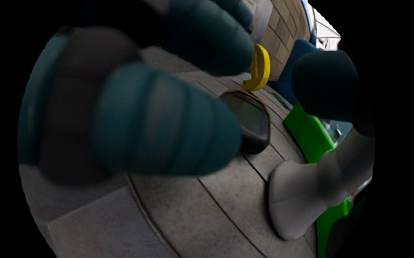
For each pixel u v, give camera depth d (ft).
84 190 0.380
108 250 0.321
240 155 0.304
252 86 0.548
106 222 0.448
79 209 0.403
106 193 0.551
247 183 0.255
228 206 0.211
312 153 0.304
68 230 0.227
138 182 0.212
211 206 0.211
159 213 0.185
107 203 0.530
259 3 0.248
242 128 0.259
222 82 0.594
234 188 0.243
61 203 0.249
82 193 0.378
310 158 0.314
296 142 0.395
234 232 0.180
